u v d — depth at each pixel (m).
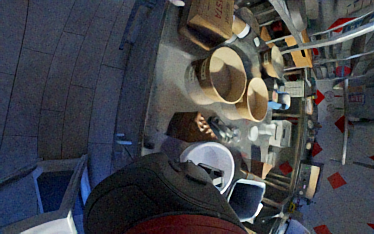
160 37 0.329
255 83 0.538
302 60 1.204
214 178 0.187
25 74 0.627
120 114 0.801
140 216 0.055
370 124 1.179
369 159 1.159
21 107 0.628
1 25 0.575
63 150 0.822
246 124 0.568
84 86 0.890
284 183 1.991
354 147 1.268
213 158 0.335
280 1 0.424
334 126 1.523
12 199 0.623
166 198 0.056
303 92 1.398
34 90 0.668
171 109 0.359
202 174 0.128
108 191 0.057
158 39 0.339
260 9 1.775
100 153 0.985
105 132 1.003
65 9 0.708
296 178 1.388
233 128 0.500
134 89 0.500
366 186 1.154
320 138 1.695
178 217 0.052
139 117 0.366
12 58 0.592
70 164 0.746
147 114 0.323
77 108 0.873
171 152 0.366
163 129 0.349
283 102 0.608
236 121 0.525
